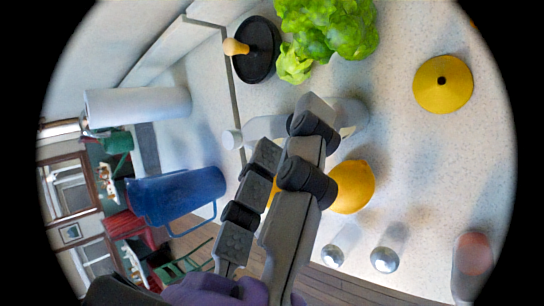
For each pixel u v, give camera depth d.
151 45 0.588
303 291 1.865
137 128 1.131
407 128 0.285
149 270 4.547
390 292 1.299
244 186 0.112
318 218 0.069
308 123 0.081
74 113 1.311
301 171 0.065
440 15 0.222
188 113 0.657
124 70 0.748
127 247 4.041
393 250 0.262
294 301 0.054
